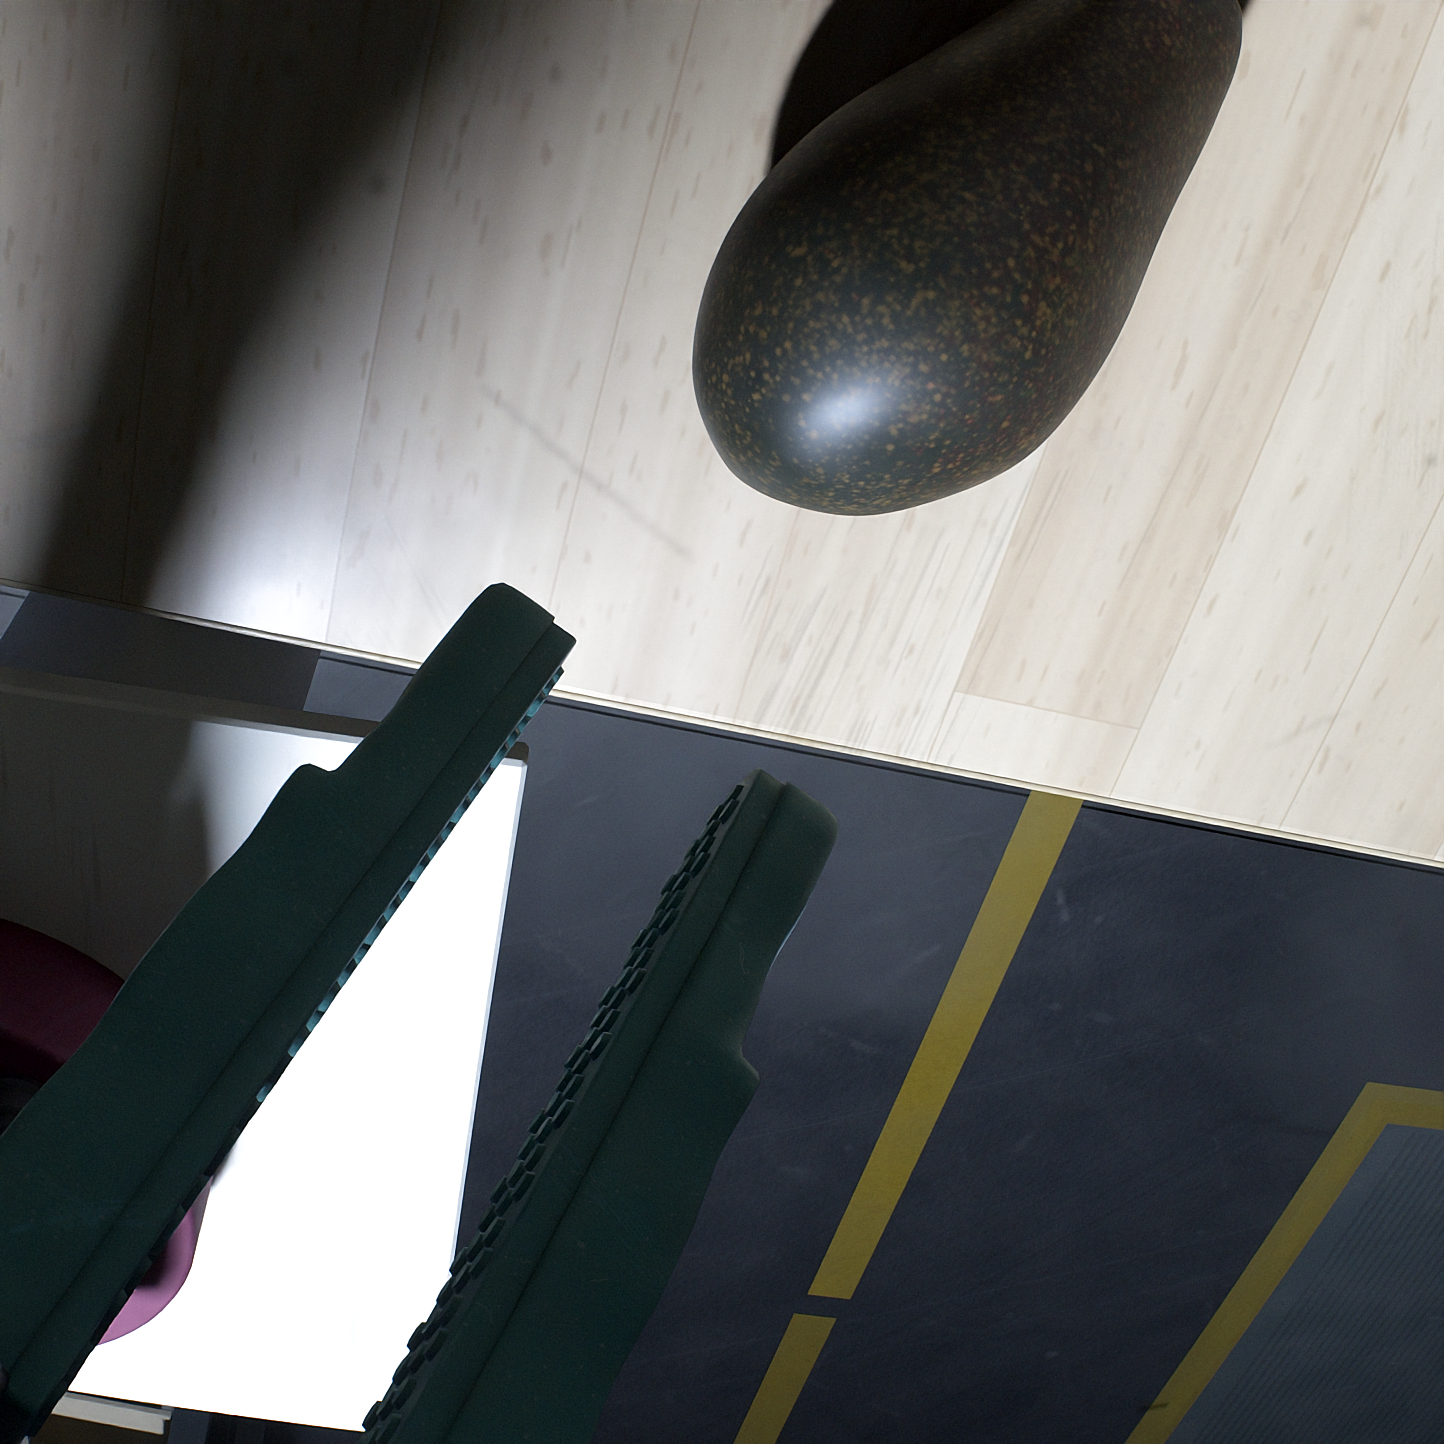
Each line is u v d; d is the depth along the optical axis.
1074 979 1.558
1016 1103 1.641
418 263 0.306
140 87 0.285
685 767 1.412
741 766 1.414
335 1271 0.597
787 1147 1.658
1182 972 1.561
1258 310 0.317
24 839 0.490
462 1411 0.126
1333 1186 1.736
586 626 0.348
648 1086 0.152
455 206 0.300
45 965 0.499
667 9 0.284
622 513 0.335
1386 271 0.314
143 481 0.326
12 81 0.283
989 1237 1.747
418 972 0.522
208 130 0.290
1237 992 1.579
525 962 1.516
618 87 0.291
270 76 0.286
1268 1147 1.699
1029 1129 1.662
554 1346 0.133
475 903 0.509
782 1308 1.794
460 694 0.168
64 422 0.318
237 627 0.344
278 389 0.317
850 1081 1.613
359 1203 0.578
